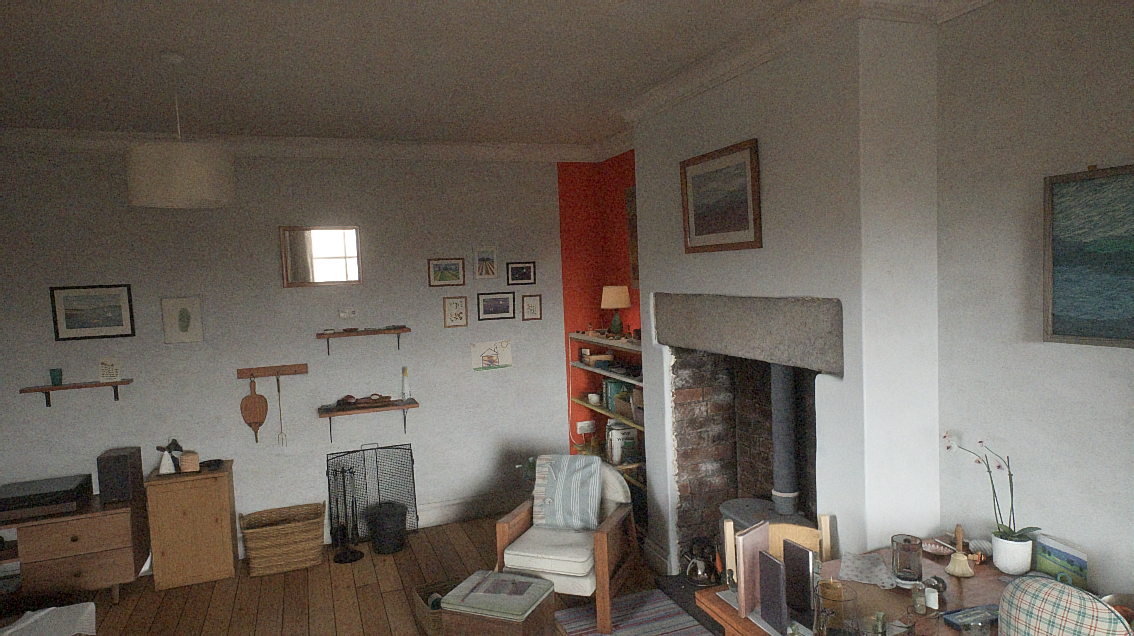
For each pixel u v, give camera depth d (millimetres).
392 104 3809
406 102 3778
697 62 3223
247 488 4653
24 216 4160
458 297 5057
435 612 3635
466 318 5098
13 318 4165
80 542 3926
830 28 2559
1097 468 2147
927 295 2616
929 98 2572
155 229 4395
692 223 3532
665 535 4048
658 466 4073
